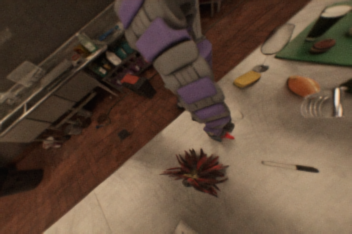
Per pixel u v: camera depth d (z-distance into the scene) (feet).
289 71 1.733
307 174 1.202
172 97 6.030
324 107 1.393
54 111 5.887
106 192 1.966
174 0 0.589
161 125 5.500
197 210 1.406
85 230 1.809
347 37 1.608
